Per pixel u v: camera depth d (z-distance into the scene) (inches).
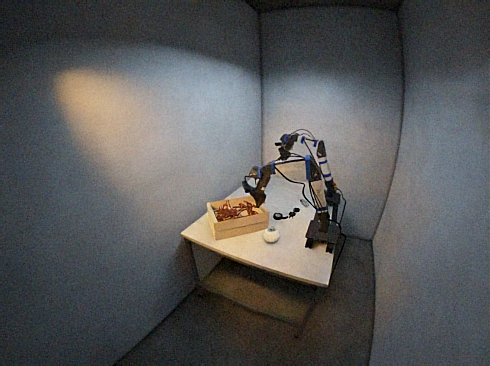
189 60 40.55
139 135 34.29
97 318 27.35
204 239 43.74
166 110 38.87
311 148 77.74
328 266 33.30
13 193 14.03
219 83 53.04
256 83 73.96
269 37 67.08
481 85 8.54
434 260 21.76
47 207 19.68
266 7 57.89
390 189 62.97
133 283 37.03
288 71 69.90
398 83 47.92
